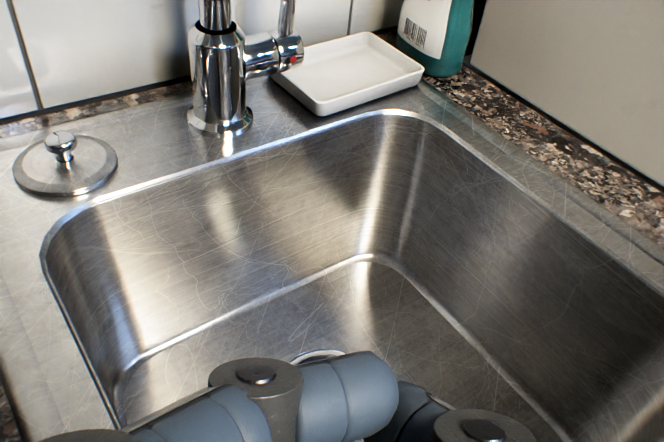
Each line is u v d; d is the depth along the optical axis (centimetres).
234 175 47.7
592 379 47.2
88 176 42.2
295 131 49.9
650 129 52.9
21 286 35.6
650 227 45.5
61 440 8.0
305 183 53.1
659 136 52.4
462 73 60.4
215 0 42.2
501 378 54.4
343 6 60.4
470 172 51.3
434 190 55.7
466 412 11.7
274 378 10.3
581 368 47.7
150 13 49.0
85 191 41.8
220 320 55.9
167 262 48.5
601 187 48.6
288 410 9.9
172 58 52.6
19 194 41.2
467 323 57.3
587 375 47.5
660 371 41.7
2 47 44.1
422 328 57.6
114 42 48.7
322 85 55.0
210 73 44.9
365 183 57.9
